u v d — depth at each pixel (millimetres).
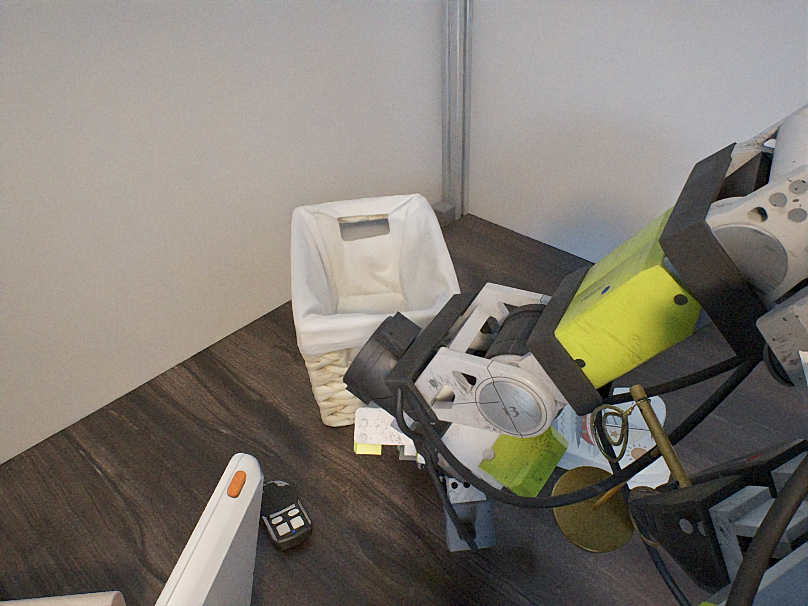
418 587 555
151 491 643
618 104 799
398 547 585
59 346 673
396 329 450
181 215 716
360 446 546
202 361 792
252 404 732
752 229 270
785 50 654
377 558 577
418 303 725
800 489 155
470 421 409
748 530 224
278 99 748
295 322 612
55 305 653
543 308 413
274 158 776
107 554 590
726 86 706
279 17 709
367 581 561
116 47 601
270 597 552
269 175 780
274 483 625
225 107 704
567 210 920
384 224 963
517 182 959
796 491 155
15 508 633
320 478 648
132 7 598
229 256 783
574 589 548
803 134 287
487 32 880
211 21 656
